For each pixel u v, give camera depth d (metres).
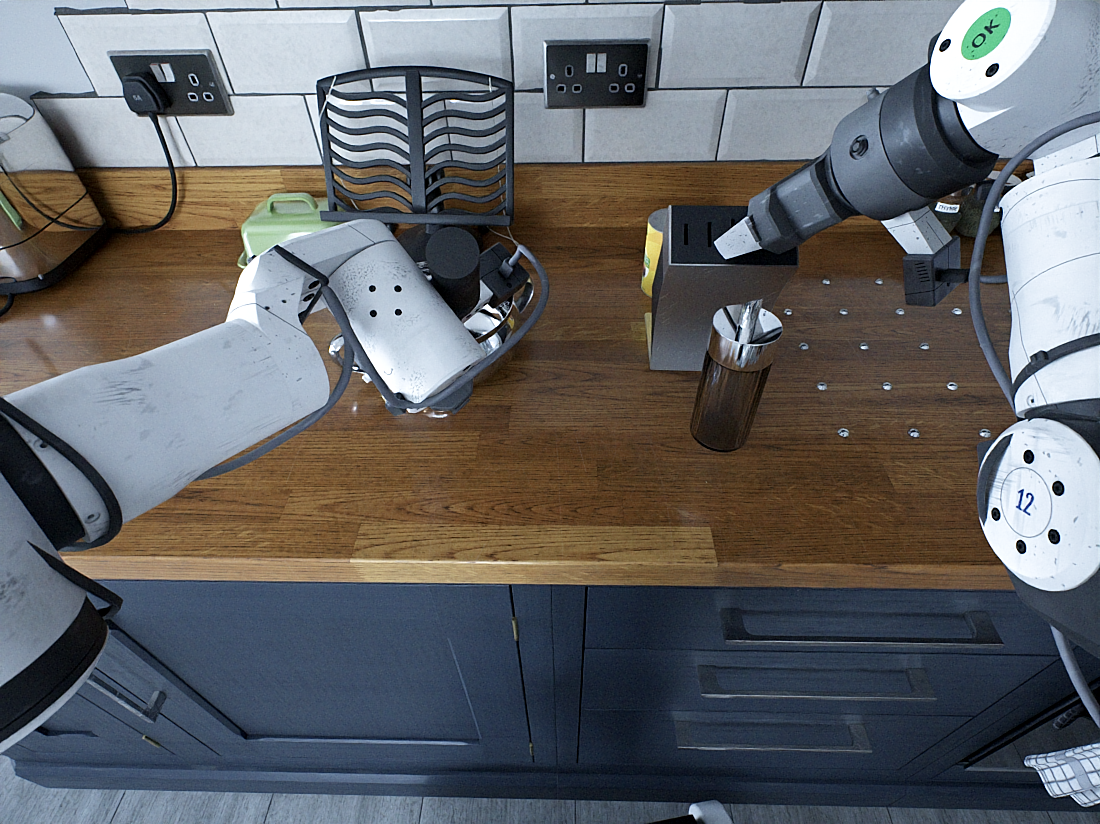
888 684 0.759
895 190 0.413
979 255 0.362
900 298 0.800
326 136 0.774
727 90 0.824
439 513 0.560
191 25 0.781
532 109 0.845
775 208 0.486
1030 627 0.638
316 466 0.605
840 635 0.662
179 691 0.837
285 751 1.036
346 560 0.526
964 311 0.776
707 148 0.878
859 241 0.912
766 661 0.717
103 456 0.243
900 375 0.688
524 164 0.904
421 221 0.774
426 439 0.629
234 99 0.847
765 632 0.661
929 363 0.702
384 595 0.621
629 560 0.519
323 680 0.819
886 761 0.994
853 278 0.838
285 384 0.305
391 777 1.098
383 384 0.331
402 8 0.765
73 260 0.872
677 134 0.864
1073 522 0.242
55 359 0.740
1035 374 0.305
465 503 0.567
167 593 0.629
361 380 0.700
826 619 0.636
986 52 0.320
